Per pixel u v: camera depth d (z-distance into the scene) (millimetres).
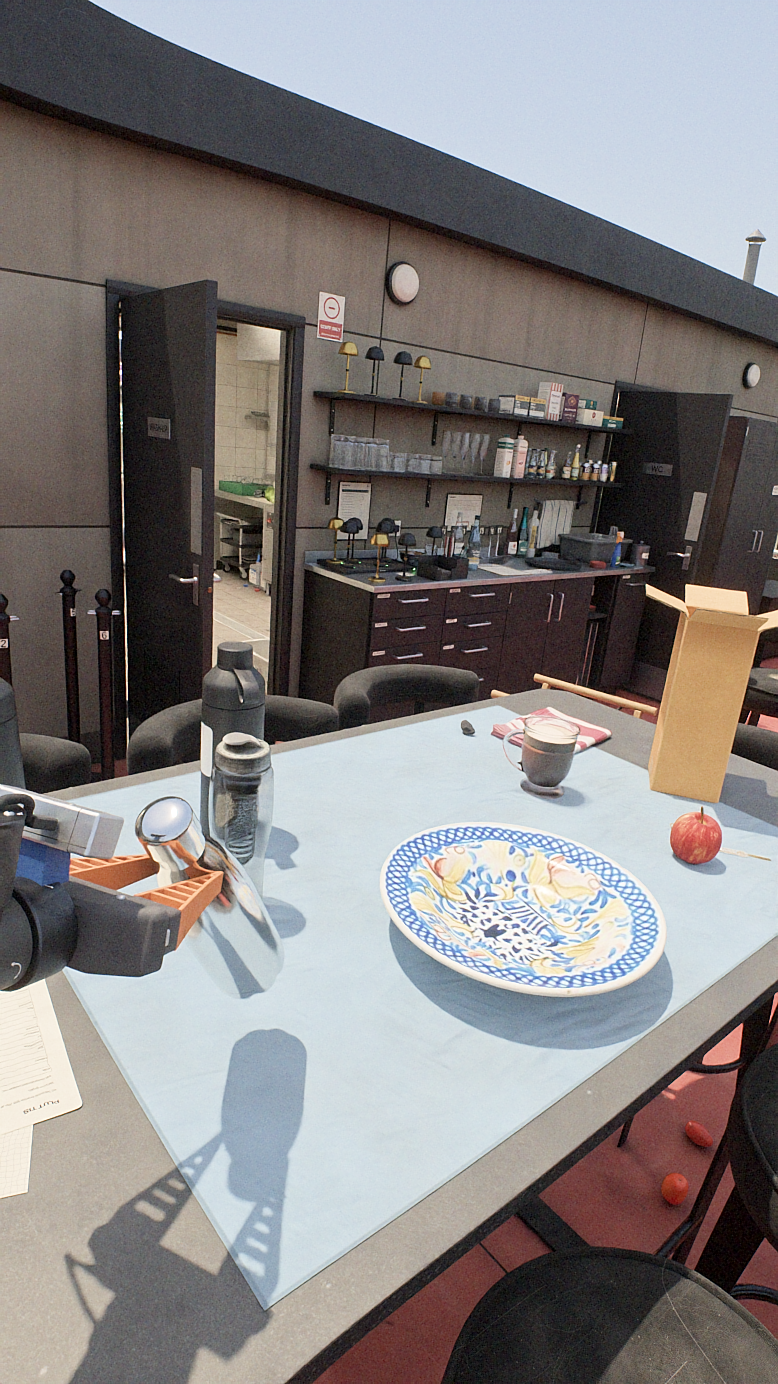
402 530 4418
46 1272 535
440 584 3877
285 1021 791
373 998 834
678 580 5113
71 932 452
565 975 819
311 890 1014
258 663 4527
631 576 5004
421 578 3928
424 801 1290
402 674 2117
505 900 1008
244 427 8215
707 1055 2202
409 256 3920
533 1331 737
